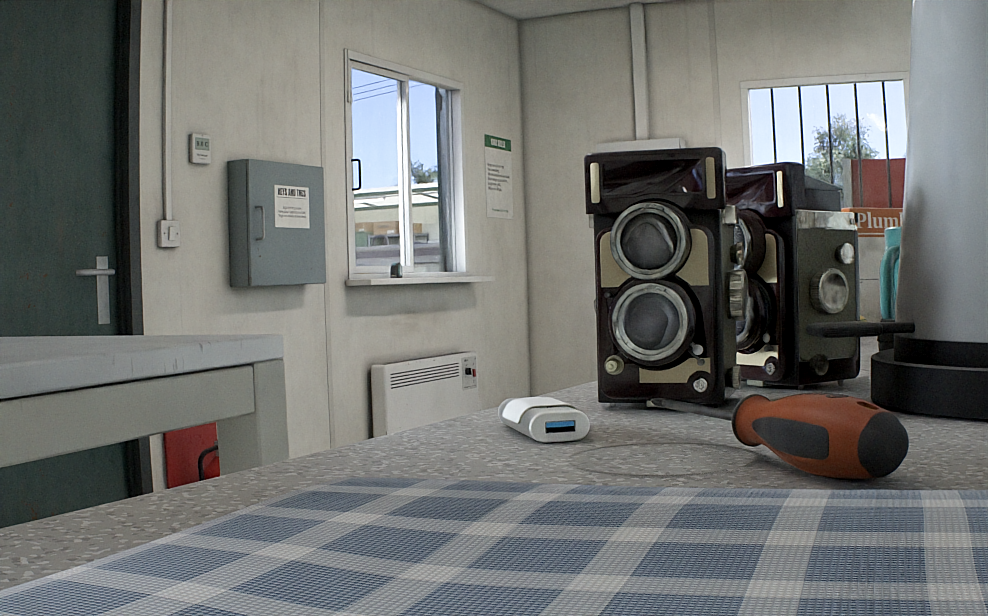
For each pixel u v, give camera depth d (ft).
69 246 9.933
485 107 17.398
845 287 1.830
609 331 1.637
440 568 0.697
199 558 0.698
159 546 0.732
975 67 1.384
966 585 0.585
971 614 0.532
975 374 1.343
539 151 18.523
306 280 12.640
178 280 11.130
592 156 1.638
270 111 12.478
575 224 18.300
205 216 11.501
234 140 11.908
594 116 18.003
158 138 10.806
